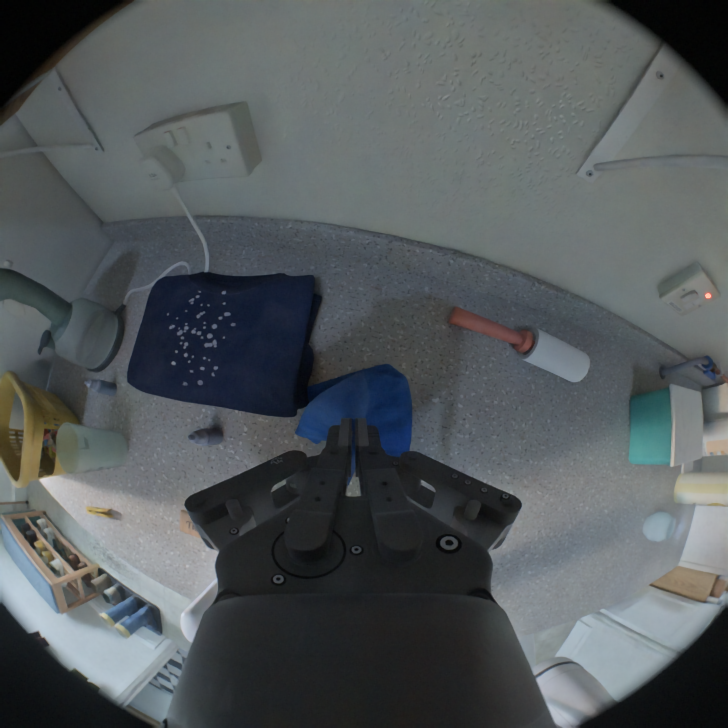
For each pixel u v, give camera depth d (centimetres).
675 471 27.2
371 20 6.4
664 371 33.3
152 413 27.9
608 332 33.7
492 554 24.5
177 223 31.6
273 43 8.2
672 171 7.6
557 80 7.2
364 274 35.7
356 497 8.6
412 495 10.7
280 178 24.5
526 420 30.4
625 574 20.4
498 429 29.9
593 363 33.7
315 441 28.0
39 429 16.2
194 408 28.7
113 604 57.2
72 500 20.9
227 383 24.8
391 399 29.4
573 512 26.1
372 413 29.3
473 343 33.4
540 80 7.9
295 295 29.4
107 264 35.4
